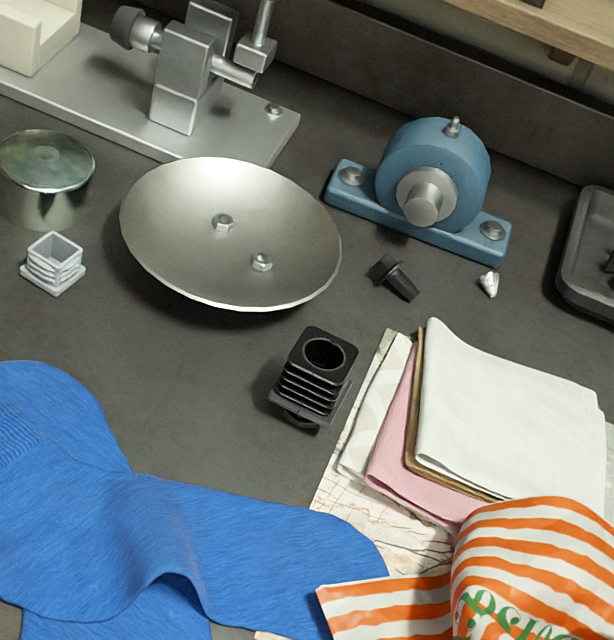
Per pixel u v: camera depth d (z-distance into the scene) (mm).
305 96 931
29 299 699
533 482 673
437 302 793
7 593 556
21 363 659
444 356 721
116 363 681
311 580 604
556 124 911
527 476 675
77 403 649
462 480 655
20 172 723
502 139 935
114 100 842
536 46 920
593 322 821
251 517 625
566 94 898
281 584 598
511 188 913
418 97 935
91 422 642
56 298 705
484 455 676
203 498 625
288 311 749
